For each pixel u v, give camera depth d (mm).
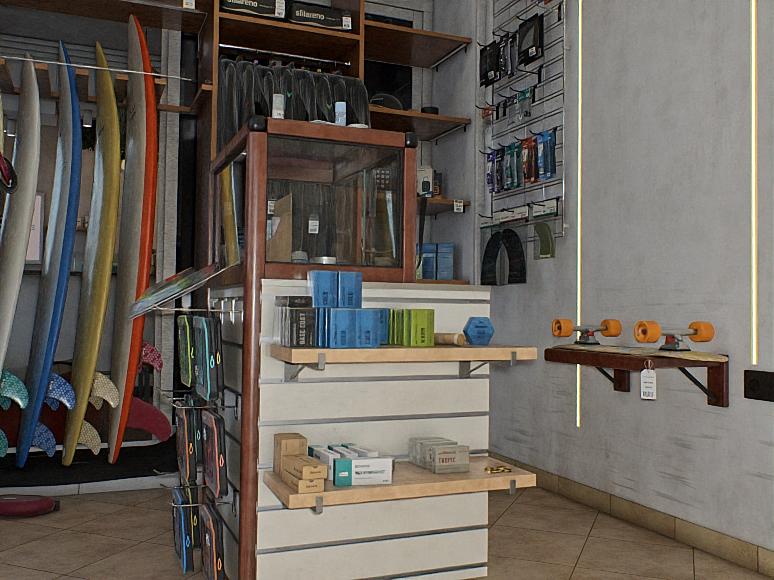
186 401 1891
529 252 3351
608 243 2848
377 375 1741
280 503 1644
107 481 3035
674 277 2527
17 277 2877
